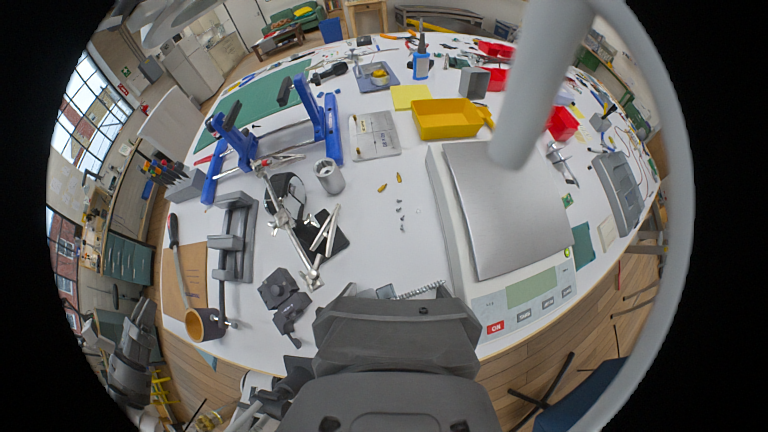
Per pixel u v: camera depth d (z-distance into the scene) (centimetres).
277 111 34.8
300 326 18.3
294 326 18.3
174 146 117.4
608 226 14.4
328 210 23.9
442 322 9.0
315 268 10.8
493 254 13.8
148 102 116.1
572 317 54.3
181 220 27.7
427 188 23.4
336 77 37.6
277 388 10.4
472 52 37.5
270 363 16.1
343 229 22.7
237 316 19.1
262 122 34.6
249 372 27.5
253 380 24.7
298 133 30.8
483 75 25.9
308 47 235.4
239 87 48.4
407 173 24.6
